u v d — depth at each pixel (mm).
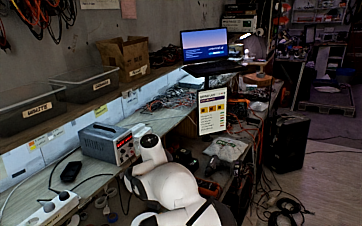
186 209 547
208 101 1808
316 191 2584
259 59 3602
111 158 1258
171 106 1945
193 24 2502
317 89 4756
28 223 926
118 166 1264
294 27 5904
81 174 1221
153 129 1608
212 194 1440
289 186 2666
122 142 1247
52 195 1097
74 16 1213
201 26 2669
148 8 1842
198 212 532
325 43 5210
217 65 1712
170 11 2103
